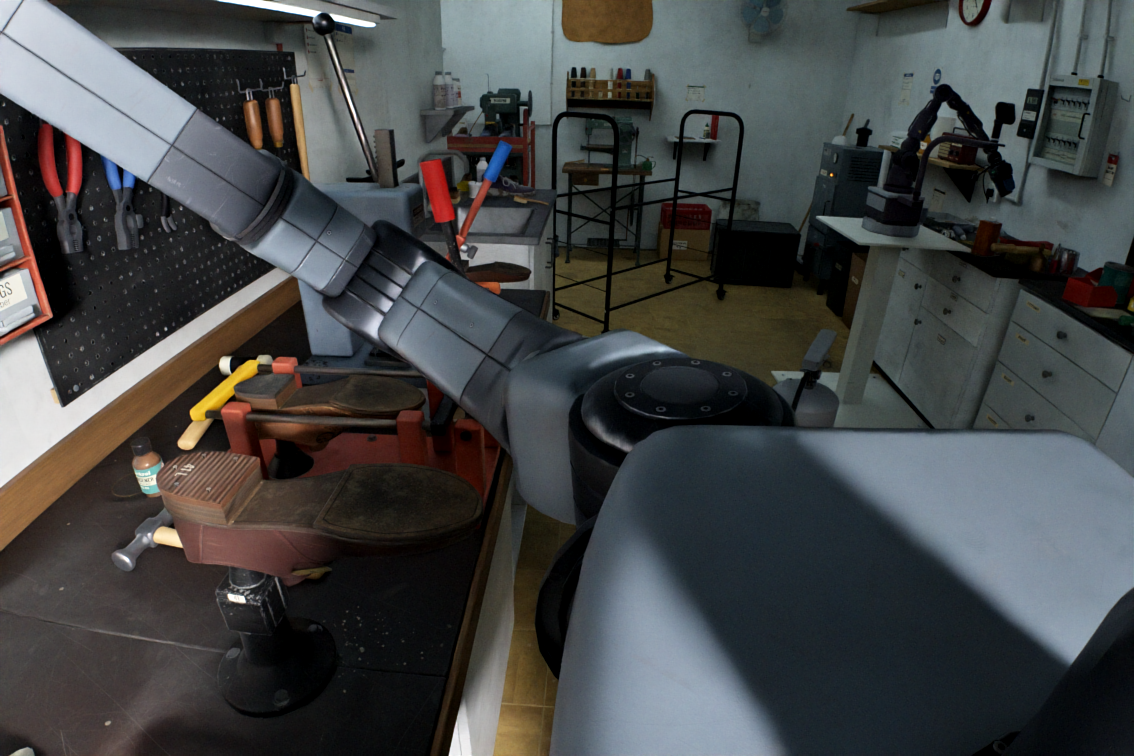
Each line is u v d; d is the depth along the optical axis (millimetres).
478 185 2917
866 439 170
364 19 1233
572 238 5506
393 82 2278
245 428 776
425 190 2535
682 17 4629
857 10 4142
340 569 734
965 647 104
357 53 1909
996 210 2891
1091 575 119
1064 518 137
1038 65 2502
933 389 2618
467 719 955
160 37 996
